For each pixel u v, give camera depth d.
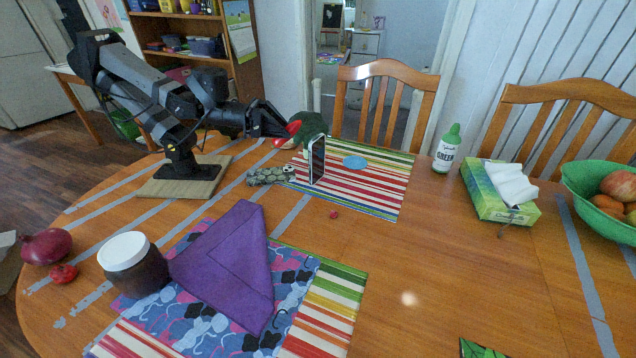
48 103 2.761
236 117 0.583
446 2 2.435
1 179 1.959
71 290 0.483
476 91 1.306
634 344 0.413
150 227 0.611
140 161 0.844
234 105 0.586
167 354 0.399
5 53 2.399
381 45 2.682
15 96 2.525
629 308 0.460
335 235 0.594
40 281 0.497
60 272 0.480
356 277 0.507
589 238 0.590
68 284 0.493
